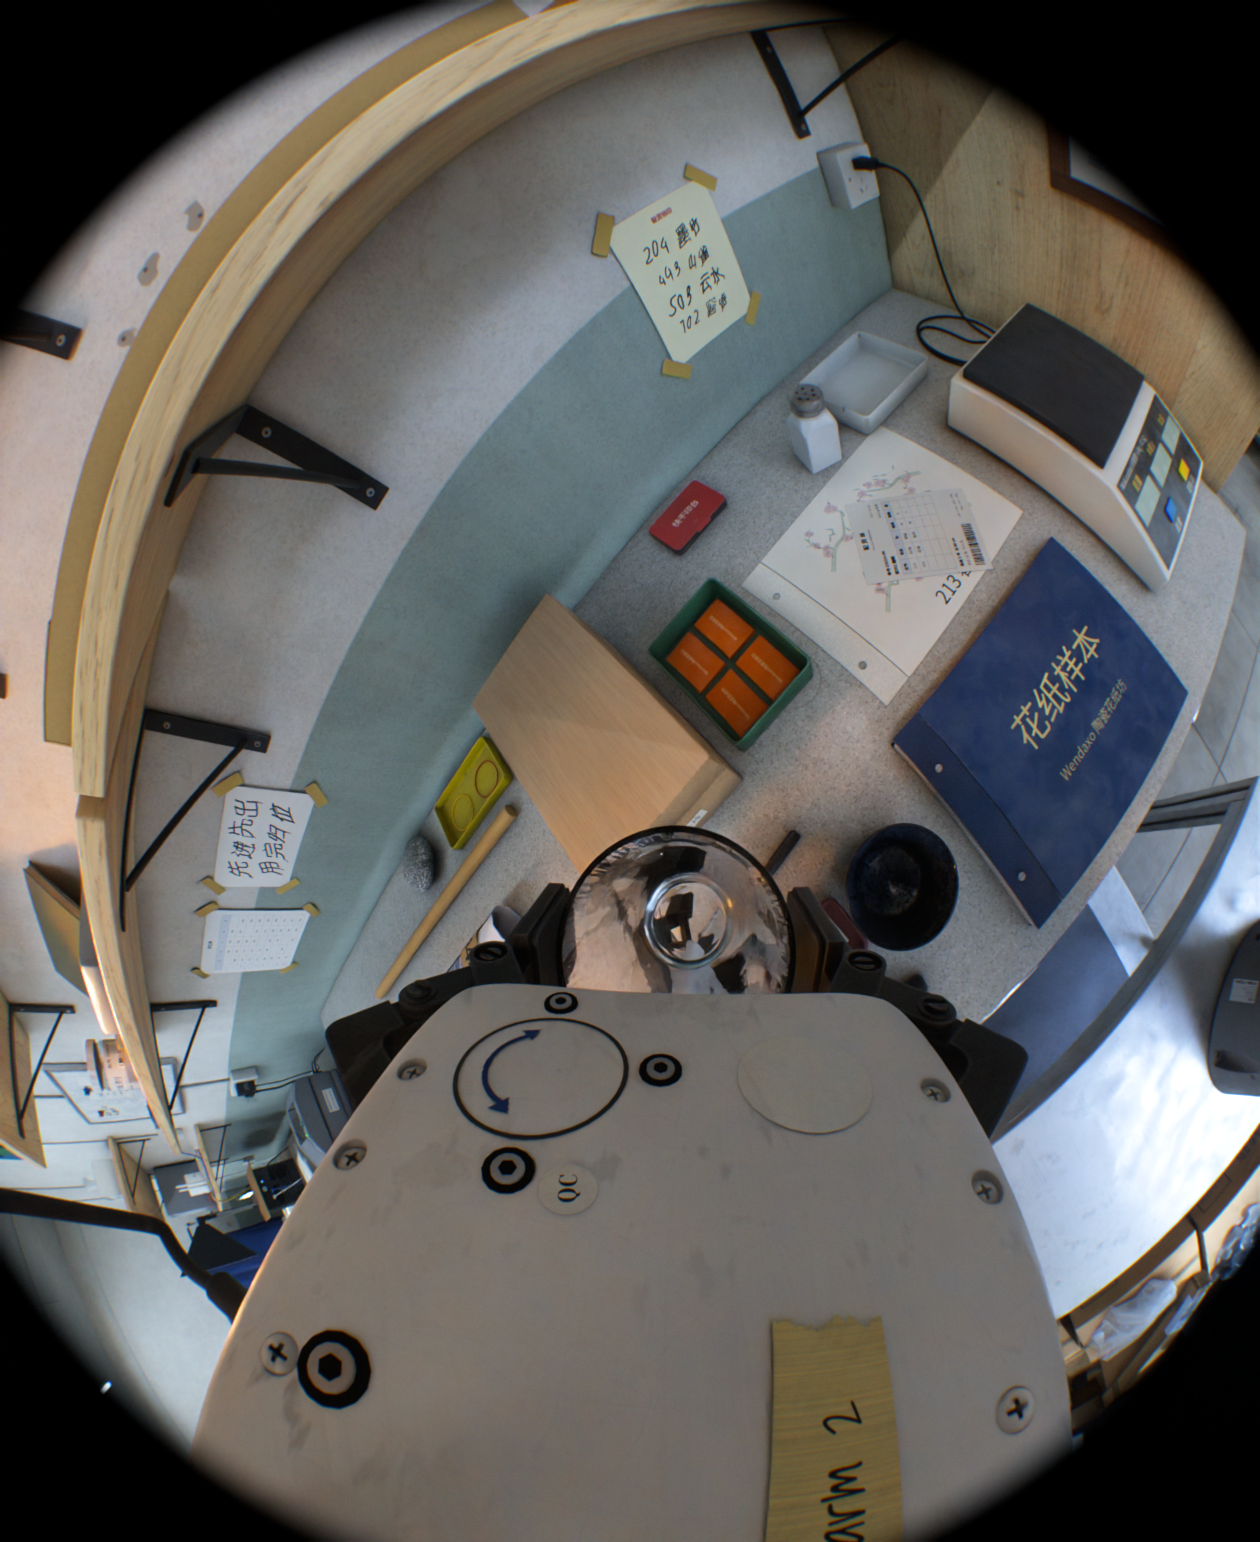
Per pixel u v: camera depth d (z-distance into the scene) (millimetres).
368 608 387
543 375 311
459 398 288
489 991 80
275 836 484
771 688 410
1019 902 266
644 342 327
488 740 602
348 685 432
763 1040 62
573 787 387
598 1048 62
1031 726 269
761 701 415
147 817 317
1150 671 194
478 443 333
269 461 222
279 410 197
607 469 436
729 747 437
